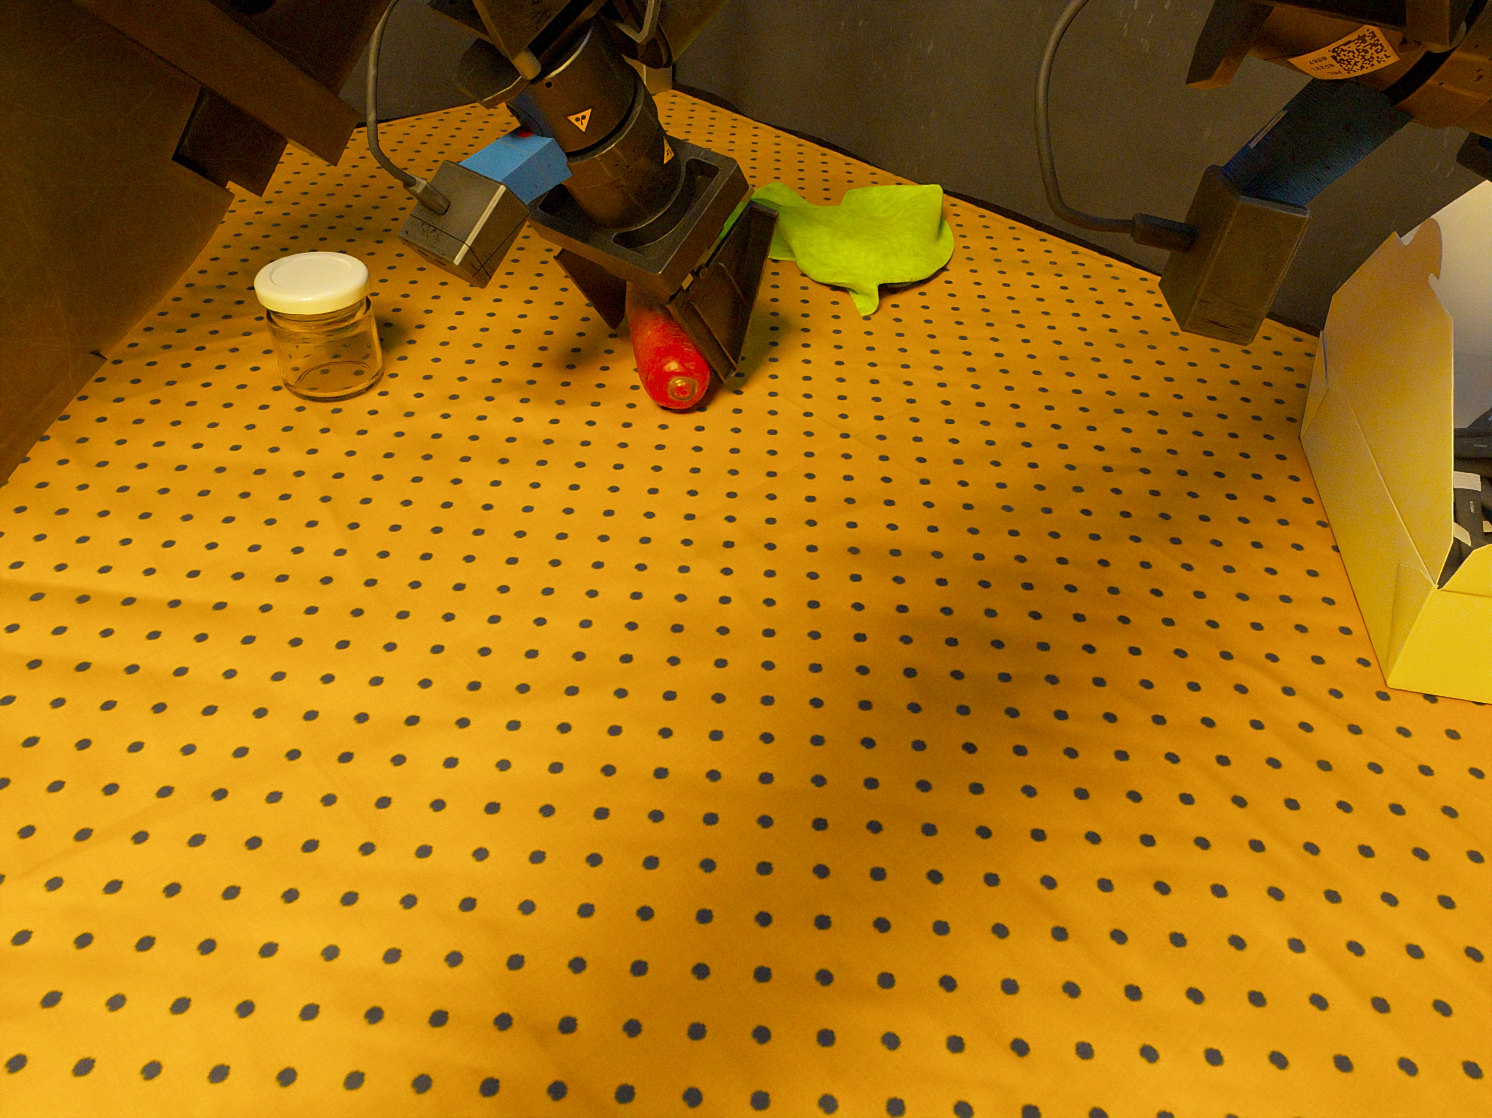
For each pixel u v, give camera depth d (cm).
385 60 95.6
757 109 101.3
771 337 69.5
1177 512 56.6
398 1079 32.8
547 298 72.5
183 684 44.8
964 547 53.7
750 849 39.6
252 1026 33.9
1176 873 39.5
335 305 57.8
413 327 68.8
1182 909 38.4
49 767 41.3
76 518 52.8
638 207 53.2
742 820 40.6
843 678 46.5
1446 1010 35.8
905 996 35.5
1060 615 50.1
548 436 59.8
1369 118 30.3
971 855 39.8
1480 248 55.7
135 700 44.0
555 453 58.6
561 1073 33.1
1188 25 71.0
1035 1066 33.9
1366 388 51.3
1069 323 72.5
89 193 6.0
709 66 106.4
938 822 40.9
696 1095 32.8
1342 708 46.2
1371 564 49.6
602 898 37.8
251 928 36.5
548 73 45.6
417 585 50.0
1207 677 47.3
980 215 86.3
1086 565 52.9
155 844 38.8
